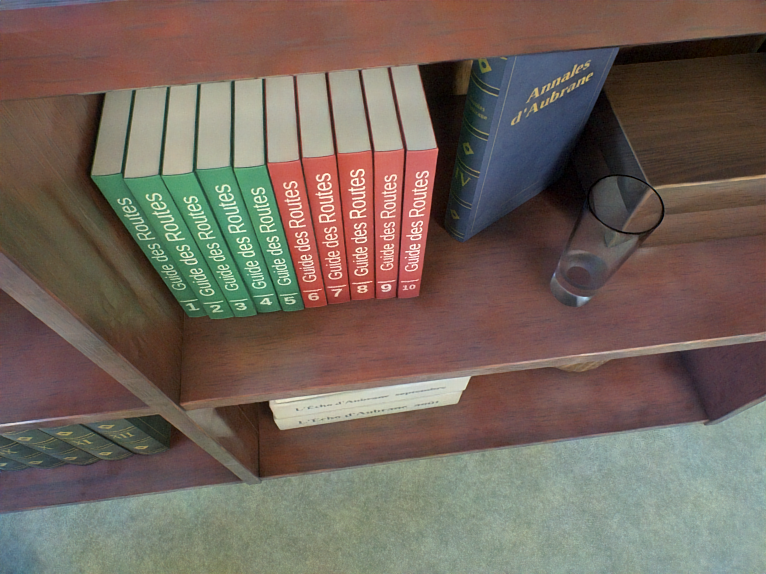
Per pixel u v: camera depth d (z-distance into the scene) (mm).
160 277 481
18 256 274
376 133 371
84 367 511
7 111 278
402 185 396
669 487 917
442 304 541
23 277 283
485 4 160
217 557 869
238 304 513
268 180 370
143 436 764
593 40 176
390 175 383
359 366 509
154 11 152
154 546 878
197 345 521
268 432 856
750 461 937
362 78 398
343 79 398
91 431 715
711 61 553
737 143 498
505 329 527
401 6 158
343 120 377
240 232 419
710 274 556
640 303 540
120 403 493
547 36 173
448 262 566
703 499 907
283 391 499
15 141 283
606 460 940
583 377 897
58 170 323
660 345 518
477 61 399
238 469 734
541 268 561
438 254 571
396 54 172
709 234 564
